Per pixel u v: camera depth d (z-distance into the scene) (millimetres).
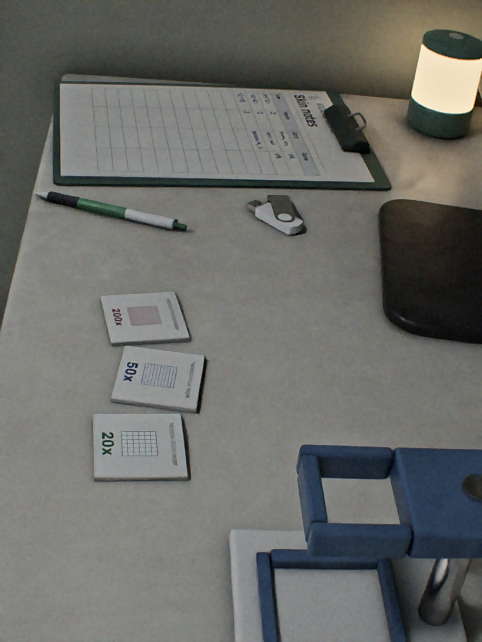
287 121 1039
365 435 663
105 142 955
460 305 780
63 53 1091
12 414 641
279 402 681
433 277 809
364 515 604
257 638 507
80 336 715
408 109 1072
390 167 988
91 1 1058
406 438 665
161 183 904
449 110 1036
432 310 770
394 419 680
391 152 1016
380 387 706
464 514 461
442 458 490
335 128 1023
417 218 886
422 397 702
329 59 1115
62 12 1063
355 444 655
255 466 628
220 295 776
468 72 1014
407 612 531
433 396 704
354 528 447
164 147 960
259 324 751
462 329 755
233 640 519
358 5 1079
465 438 671
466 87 1024
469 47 1007
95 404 658
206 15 1076
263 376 702
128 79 1094
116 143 956
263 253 832
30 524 568
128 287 771
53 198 855
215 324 745
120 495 595
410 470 481
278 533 569
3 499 581
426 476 479
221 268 807
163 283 781
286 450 643
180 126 1001
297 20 1086
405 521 464
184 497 600
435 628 524
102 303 744
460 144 1053
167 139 974
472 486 474
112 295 753
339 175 953
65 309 739
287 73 1122
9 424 633
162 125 999
